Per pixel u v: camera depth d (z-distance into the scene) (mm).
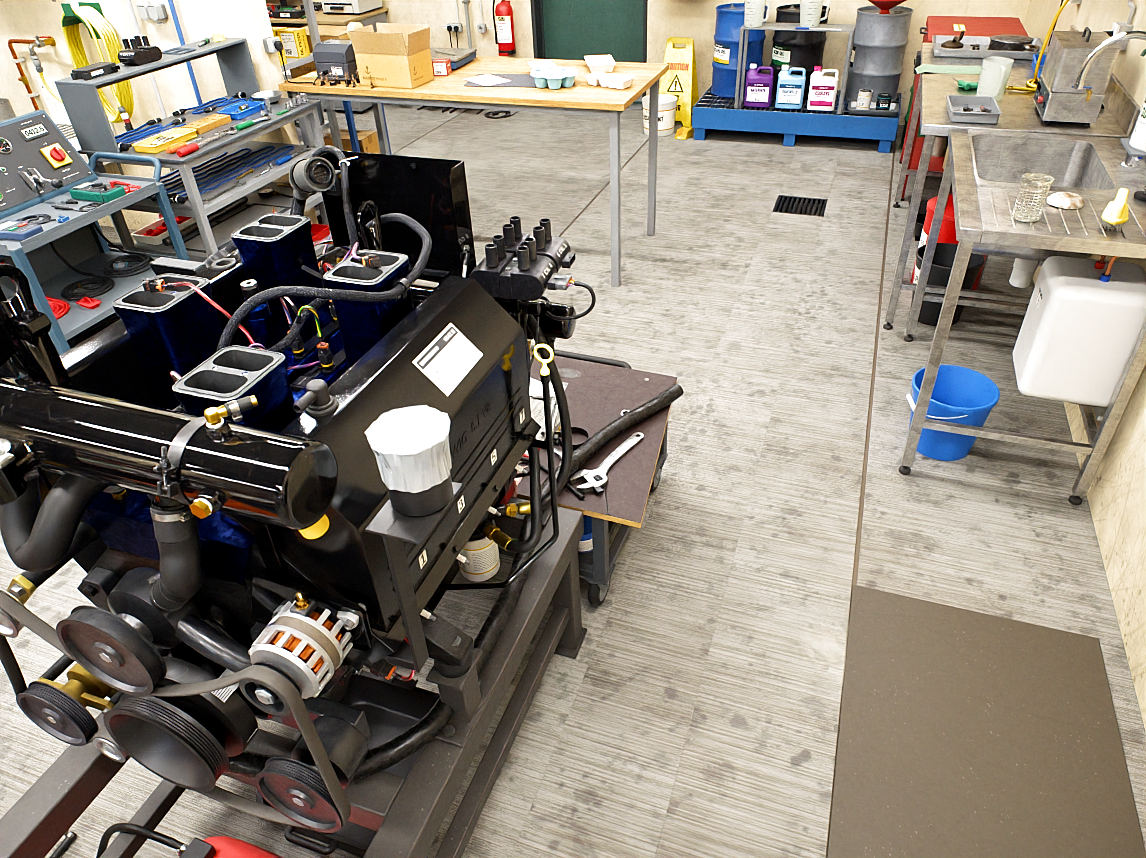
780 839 1742
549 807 1817
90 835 1799
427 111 6853
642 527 2558
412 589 1076
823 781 1846
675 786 1848
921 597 2285
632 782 1860
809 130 5613
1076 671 2060
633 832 1765
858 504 2614
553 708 2027
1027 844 1711
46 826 1383
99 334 1275
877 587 2321
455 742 1457
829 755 1898
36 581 1122
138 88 4210
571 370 2505
